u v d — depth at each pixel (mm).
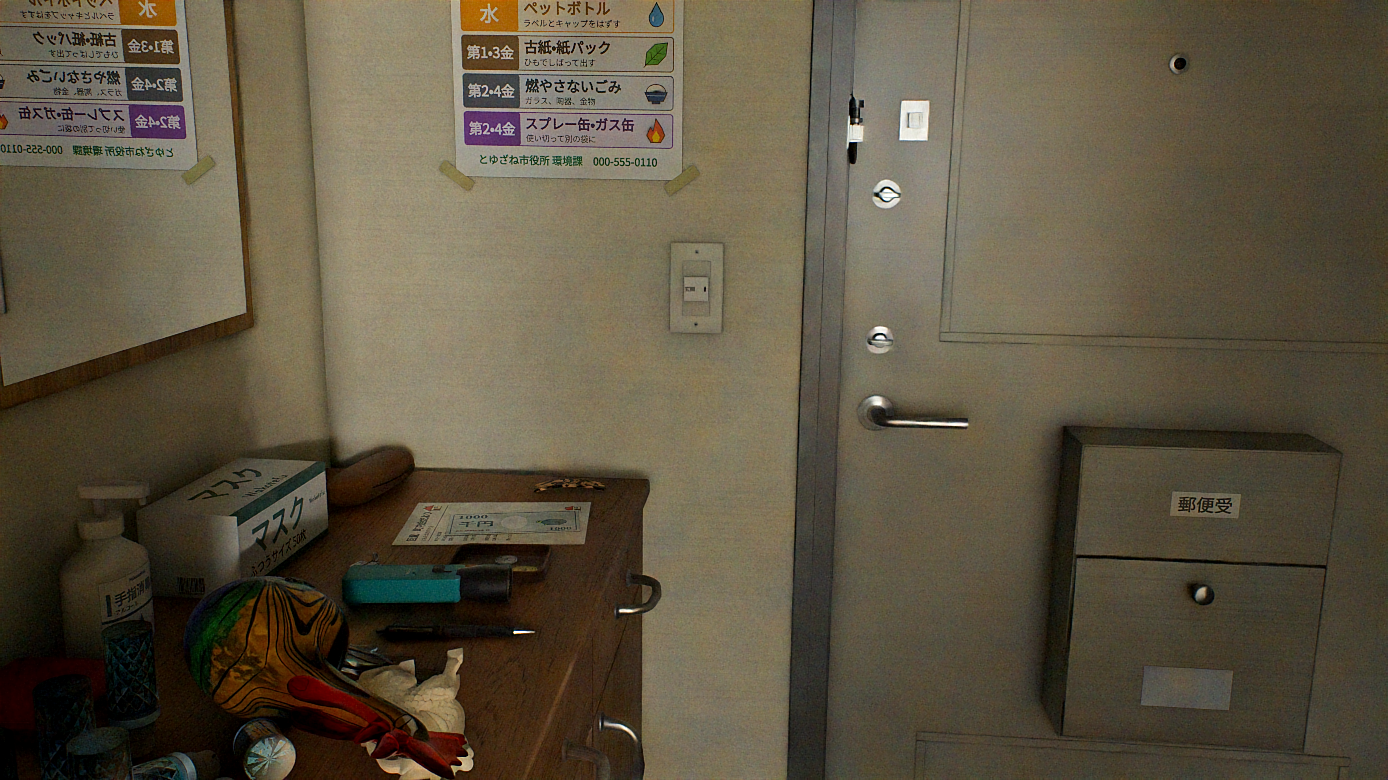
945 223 1606
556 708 892
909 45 1560
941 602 1722
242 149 1299
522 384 1534
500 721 865
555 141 1462
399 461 1429
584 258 1493
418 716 798
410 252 1508
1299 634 1579
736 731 1616
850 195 1607
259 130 1339
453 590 1065
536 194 1480
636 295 1498
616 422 1535
